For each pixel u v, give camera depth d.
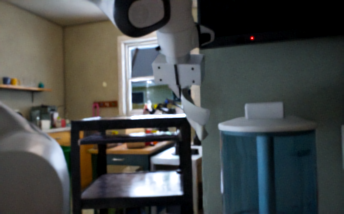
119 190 1.544
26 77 3.705
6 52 3.401
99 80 4.311
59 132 3.481
